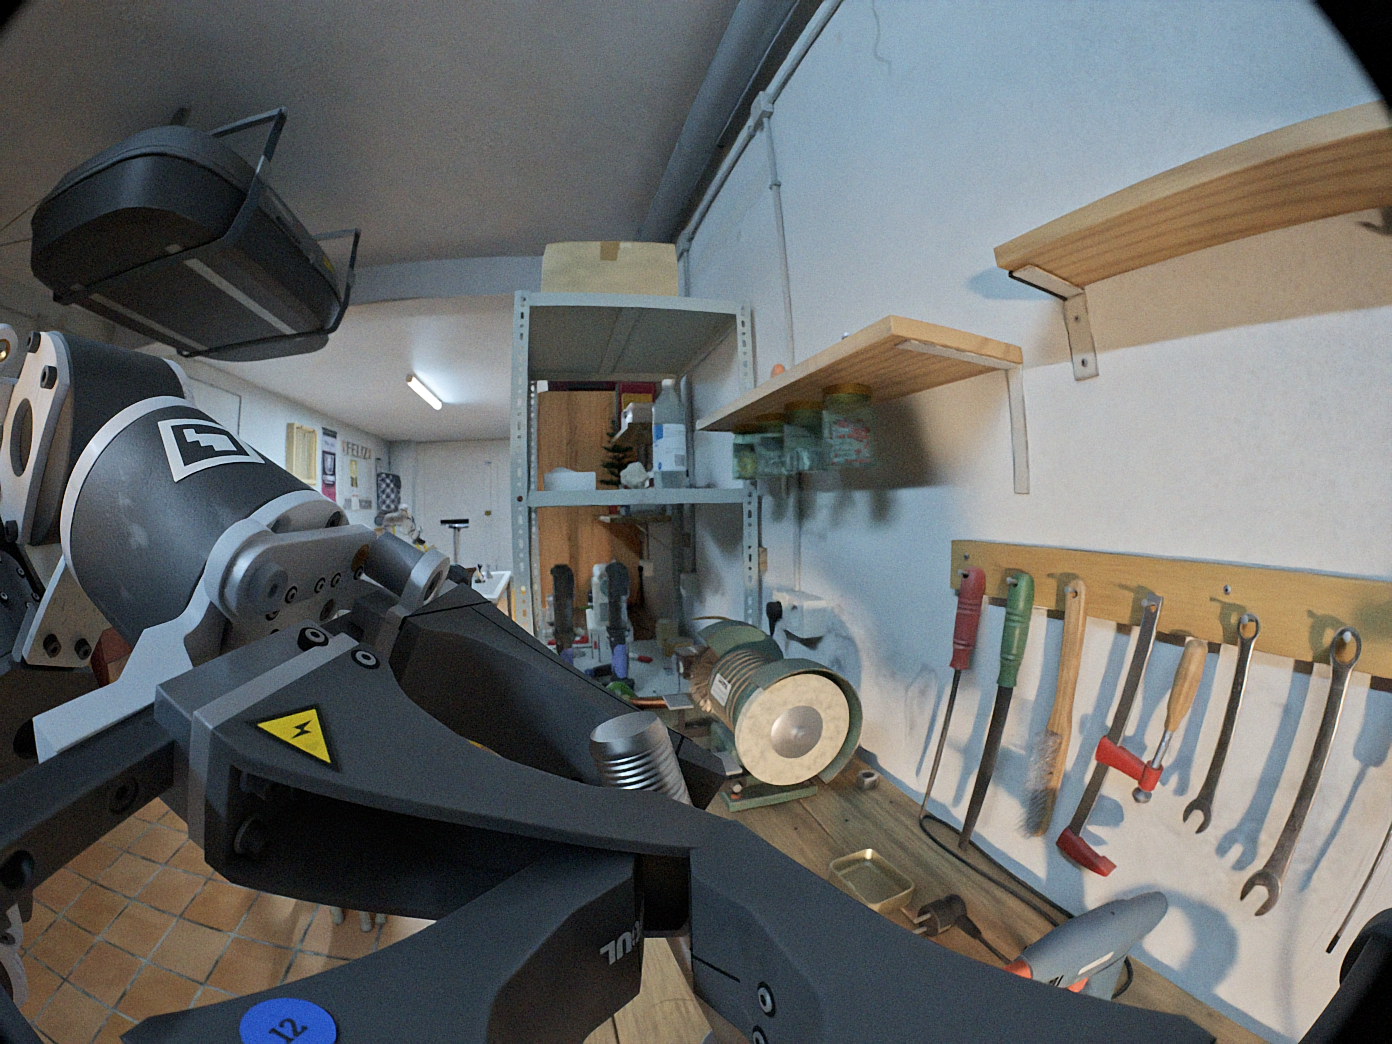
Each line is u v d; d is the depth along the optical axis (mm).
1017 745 470
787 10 694
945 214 531
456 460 8299
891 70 540
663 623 1798
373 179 1368
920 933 364
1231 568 227
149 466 65
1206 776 208
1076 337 378
